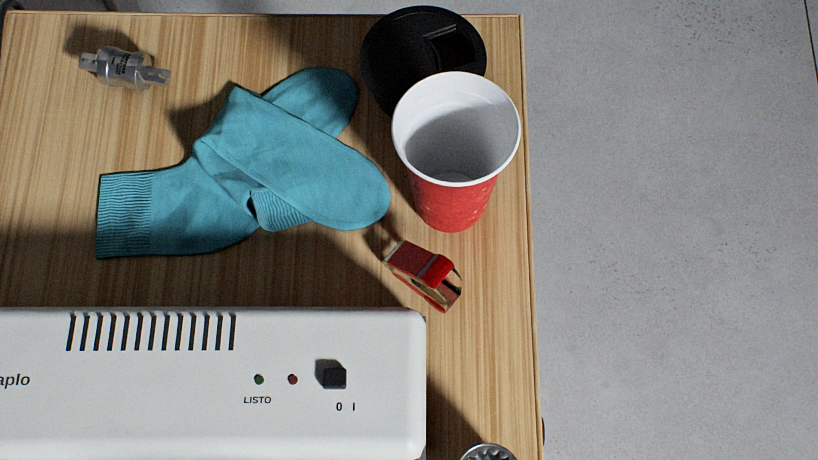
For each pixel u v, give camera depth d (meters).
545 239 1.486
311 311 0.618
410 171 0.631
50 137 0.743
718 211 1.501
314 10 1.660
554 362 1.409
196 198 0.719
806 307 1.438
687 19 1.641
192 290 0.693
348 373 0.599
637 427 1.371
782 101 1.575
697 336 1.422
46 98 0.757
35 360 0.606
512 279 0.693
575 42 1.627
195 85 0.760
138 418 0.590
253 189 0.699
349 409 0.590
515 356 0.670
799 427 1.369
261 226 0.698
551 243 1.483
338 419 0.588
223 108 0.740
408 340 0.608
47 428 0.589
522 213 0.713
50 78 0.764
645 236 1.486
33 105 0.755
